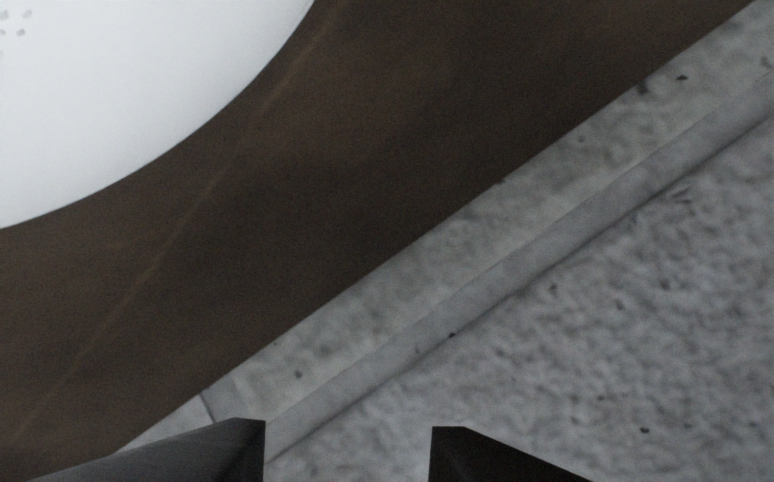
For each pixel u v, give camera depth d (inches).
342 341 22.41
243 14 13.34
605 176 21.63
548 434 21.27
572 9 18.76
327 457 22.18
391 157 19.53
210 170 17.89
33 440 21.05
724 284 20.85
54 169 13.63
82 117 13.12
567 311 21.45
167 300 19.76
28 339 18.95
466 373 21.75
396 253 21.64
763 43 21.22
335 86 17.72
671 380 20.88
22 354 19.16
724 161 21.11
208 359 21.54
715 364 20.73
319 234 20.22
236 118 17.31
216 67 13.69
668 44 20.53
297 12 14.13
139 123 13.67
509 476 3.33
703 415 20.68
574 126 21.12
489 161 20.79
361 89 18.01
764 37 21.23
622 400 21.03
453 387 21.78
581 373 21.26
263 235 19.59
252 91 17.05
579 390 21.23
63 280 18.28
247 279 20.28
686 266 21.04
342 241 20.66
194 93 13.82
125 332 19.90
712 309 20.85
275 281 20.67
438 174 20.43
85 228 17.64
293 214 19.52
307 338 22.57
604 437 21.03
